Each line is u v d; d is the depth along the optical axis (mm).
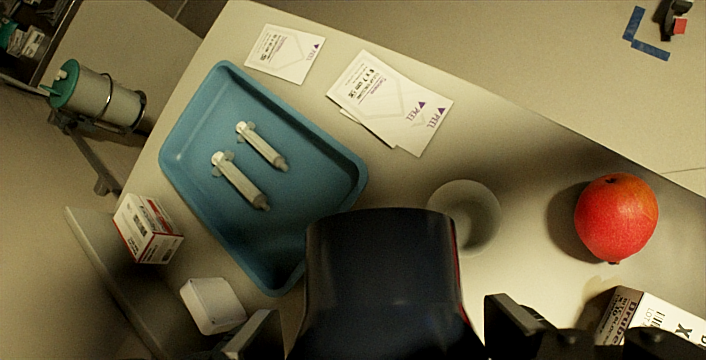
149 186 569
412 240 116
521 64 1261
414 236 116
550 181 347
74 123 779
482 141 382
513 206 356
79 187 641
